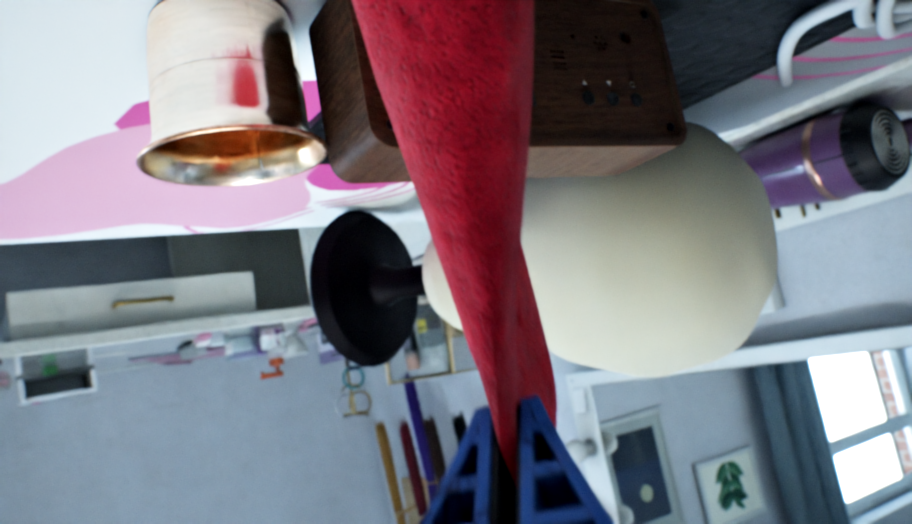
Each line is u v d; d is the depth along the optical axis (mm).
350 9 256
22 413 2032
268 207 583
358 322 607
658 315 438
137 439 2164
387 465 2293
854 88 647
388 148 253
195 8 262
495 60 127
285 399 2415
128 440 2151
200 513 2206
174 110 258
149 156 276
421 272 596
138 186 473
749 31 396
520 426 151
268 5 275
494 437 151
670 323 439
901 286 1082
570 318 469
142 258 2285
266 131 312
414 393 2131
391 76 135
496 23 125
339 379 2526
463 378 2066
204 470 2239
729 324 443
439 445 2050
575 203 457
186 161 299
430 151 134
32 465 2017
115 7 269
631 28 322
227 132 312
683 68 434
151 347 1672
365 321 613
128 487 2124
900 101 723
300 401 2439
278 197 560
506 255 140
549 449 151
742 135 741
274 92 266
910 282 1072
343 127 269
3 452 1990
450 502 144
